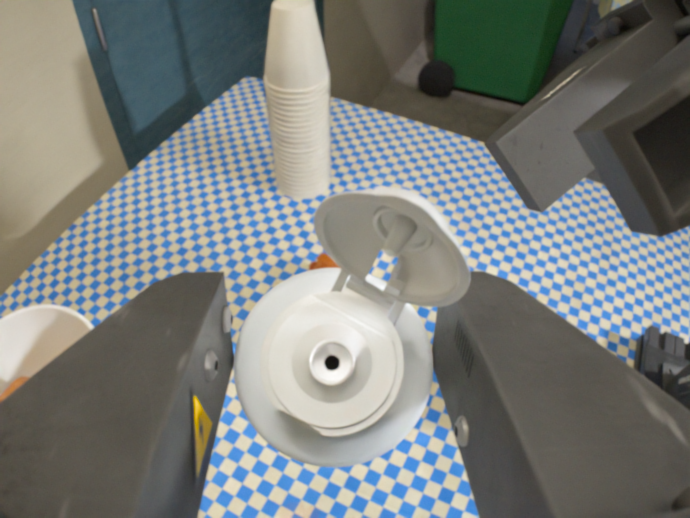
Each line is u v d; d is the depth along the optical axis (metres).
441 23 2.243
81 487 0.052
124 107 0.943
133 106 0.967
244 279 0.653
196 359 0.081
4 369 0.458
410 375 0.111
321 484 0.481
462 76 2.446
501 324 0.088
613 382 0.072
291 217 0.728
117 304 0.623
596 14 3.598
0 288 0.783
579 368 0.075
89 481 0.053
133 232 0.708
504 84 2.395
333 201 0.076
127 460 0.056
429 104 2.487
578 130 0.085
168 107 1.075
